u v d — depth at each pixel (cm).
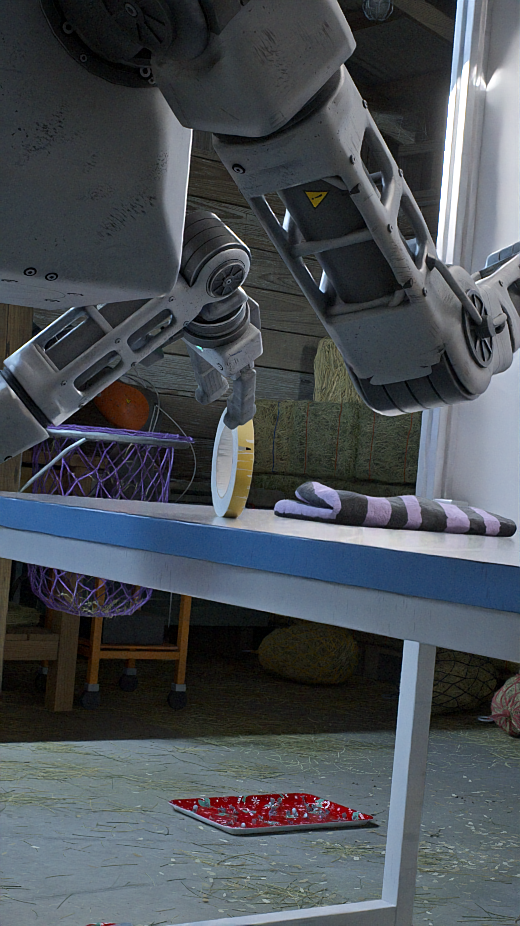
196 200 781.3
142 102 94.9
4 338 452.9
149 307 140.2
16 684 577.8
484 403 235.0
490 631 114.8
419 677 236.2
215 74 86.8
